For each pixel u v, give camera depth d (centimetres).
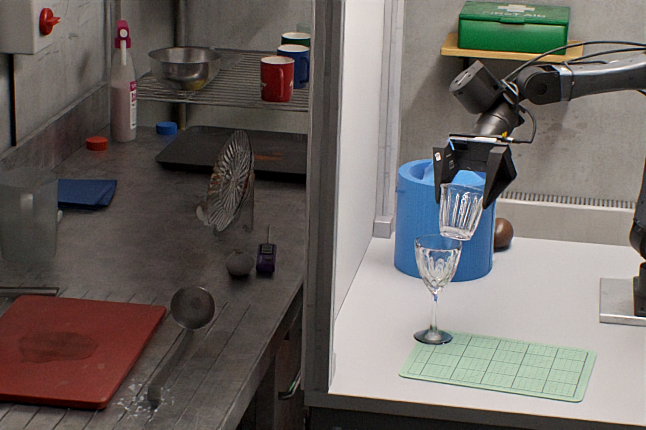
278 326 254.1
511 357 264.3
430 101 420.0
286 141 357.0
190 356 240.7
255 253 286.4
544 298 291.8
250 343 246.6
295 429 317.7
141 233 295.5
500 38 390.3
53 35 333.0
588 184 418.5
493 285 297.6
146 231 296.6
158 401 223.4
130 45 351.4
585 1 403.8
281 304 262.7
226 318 256.2
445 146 266.8
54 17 305.6
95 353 237.8
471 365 260.8
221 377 234.1
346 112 271.7
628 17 402.9
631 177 415.6
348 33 266.2
